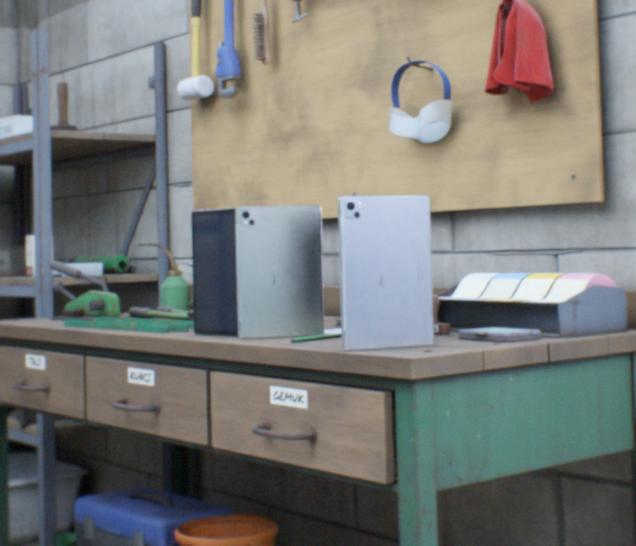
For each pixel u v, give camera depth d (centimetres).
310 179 276.6
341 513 272.1
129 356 233.6
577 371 191.3
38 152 309.2
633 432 199.8
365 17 261.1
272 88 288.9
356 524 268.3
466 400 174.6
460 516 241.5
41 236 308.5
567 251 219.5
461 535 241.3
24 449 406.2
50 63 396.6
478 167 233.3
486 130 231.6
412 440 167.4
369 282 179.5
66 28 387.2
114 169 360.5
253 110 295.3
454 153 238.6
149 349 222.8
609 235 212.2
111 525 271.0
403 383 168.9
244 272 208.5
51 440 307.3
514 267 230.0
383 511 260.5
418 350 175.7
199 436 209.9
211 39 311.0
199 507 269.4
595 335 194.3
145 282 342.0
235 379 200.9
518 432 181.5
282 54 285.7
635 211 207.7
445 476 171.0
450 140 239.6
